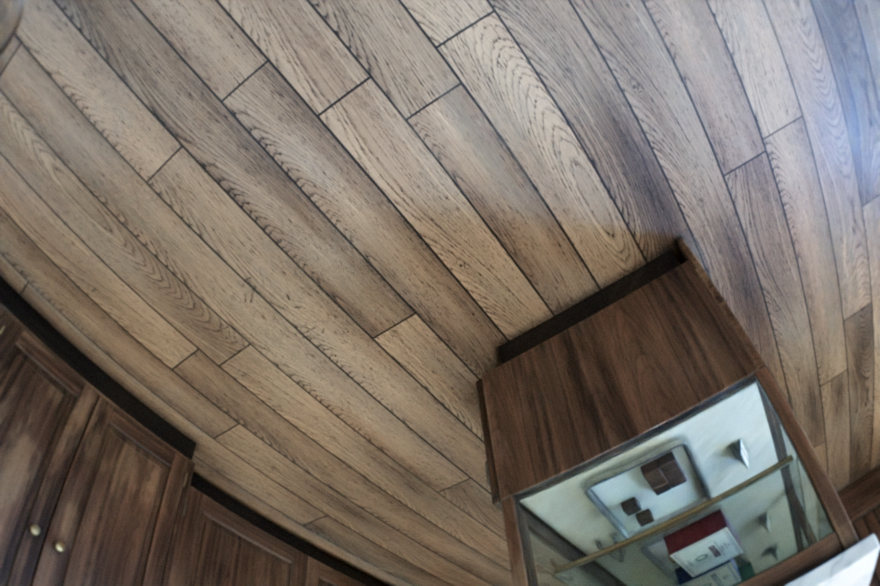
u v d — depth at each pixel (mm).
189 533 1525
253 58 992
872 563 626
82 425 1256
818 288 1456
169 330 1377
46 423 1150
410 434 1674
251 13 935
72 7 849
